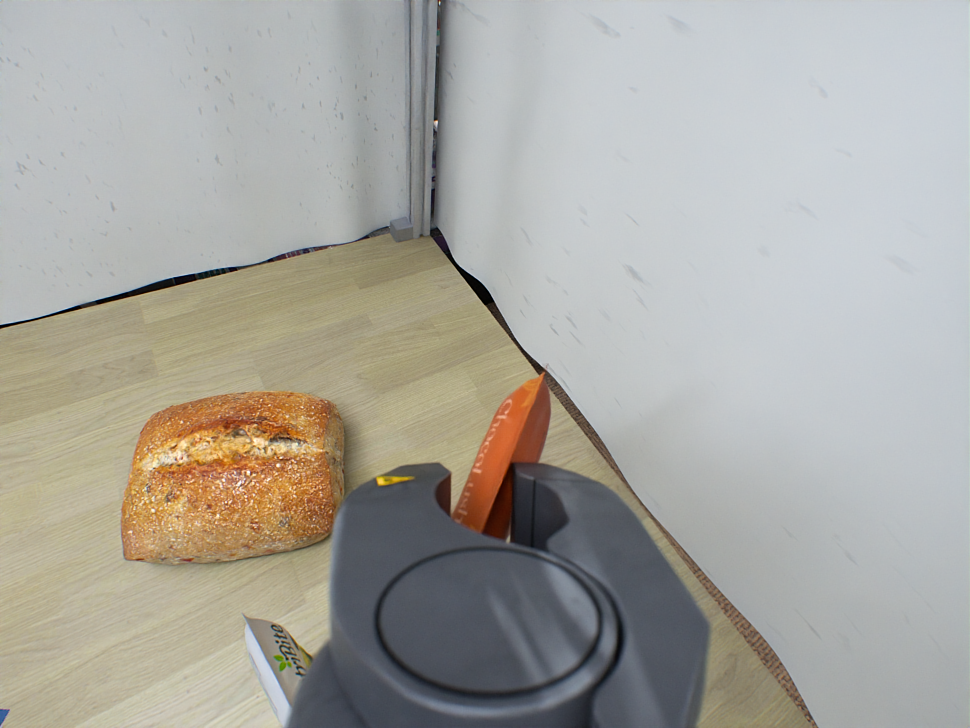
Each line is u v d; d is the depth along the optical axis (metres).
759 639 1.210
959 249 0.259
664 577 0.094
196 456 0.441
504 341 0.708
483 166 0.651
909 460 0.322
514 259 0.654
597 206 0.494
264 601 0.466
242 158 0.631
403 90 0.678
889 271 0.287
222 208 0.661
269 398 0.503
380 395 0.625
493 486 0.176
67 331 0.626
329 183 0.713
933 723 0.357
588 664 0.072
